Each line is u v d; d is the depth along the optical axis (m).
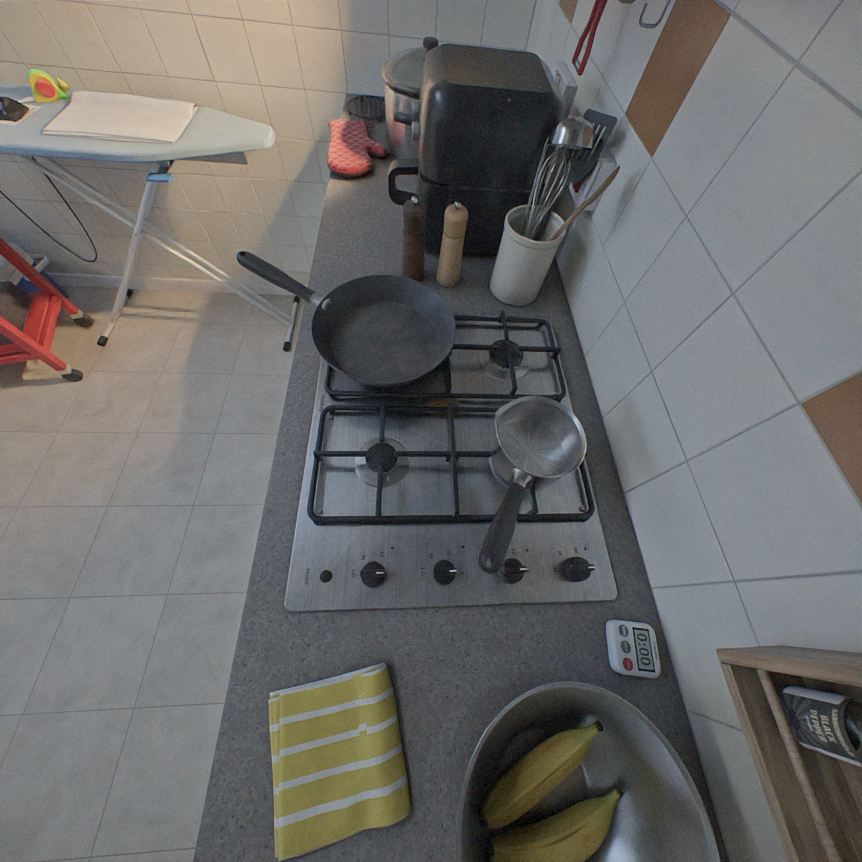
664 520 0.513
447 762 0.425
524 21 1.091
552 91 0.625
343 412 0.631
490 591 0.512
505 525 0.432
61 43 1.102
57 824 0.982
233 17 1.065
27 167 1.401
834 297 0.312
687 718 0.465
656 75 0.538
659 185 0.530
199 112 1.150
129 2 1.033
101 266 1.806
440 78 0.618
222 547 1.348
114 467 1.457
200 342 1.787
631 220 0.595
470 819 0.368
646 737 0.372
